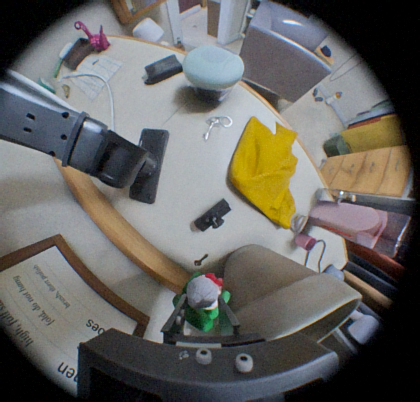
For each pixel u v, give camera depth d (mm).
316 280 66
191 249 268
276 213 212
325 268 237
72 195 200
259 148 188
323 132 788
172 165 235
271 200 209
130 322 107
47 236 103
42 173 147
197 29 640
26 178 106
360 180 349
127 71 189
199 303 73
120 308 112
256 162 197
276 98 814
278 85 504
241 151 201
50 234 110
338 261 227
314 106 730
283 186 199
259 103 183
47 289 60
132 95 207
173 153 229
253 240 248
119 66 183
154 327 125
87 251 152
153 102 208
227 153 218
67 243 128
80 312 73
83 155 74
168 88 197
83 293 94
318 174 195
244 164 208
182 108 207
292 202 208
